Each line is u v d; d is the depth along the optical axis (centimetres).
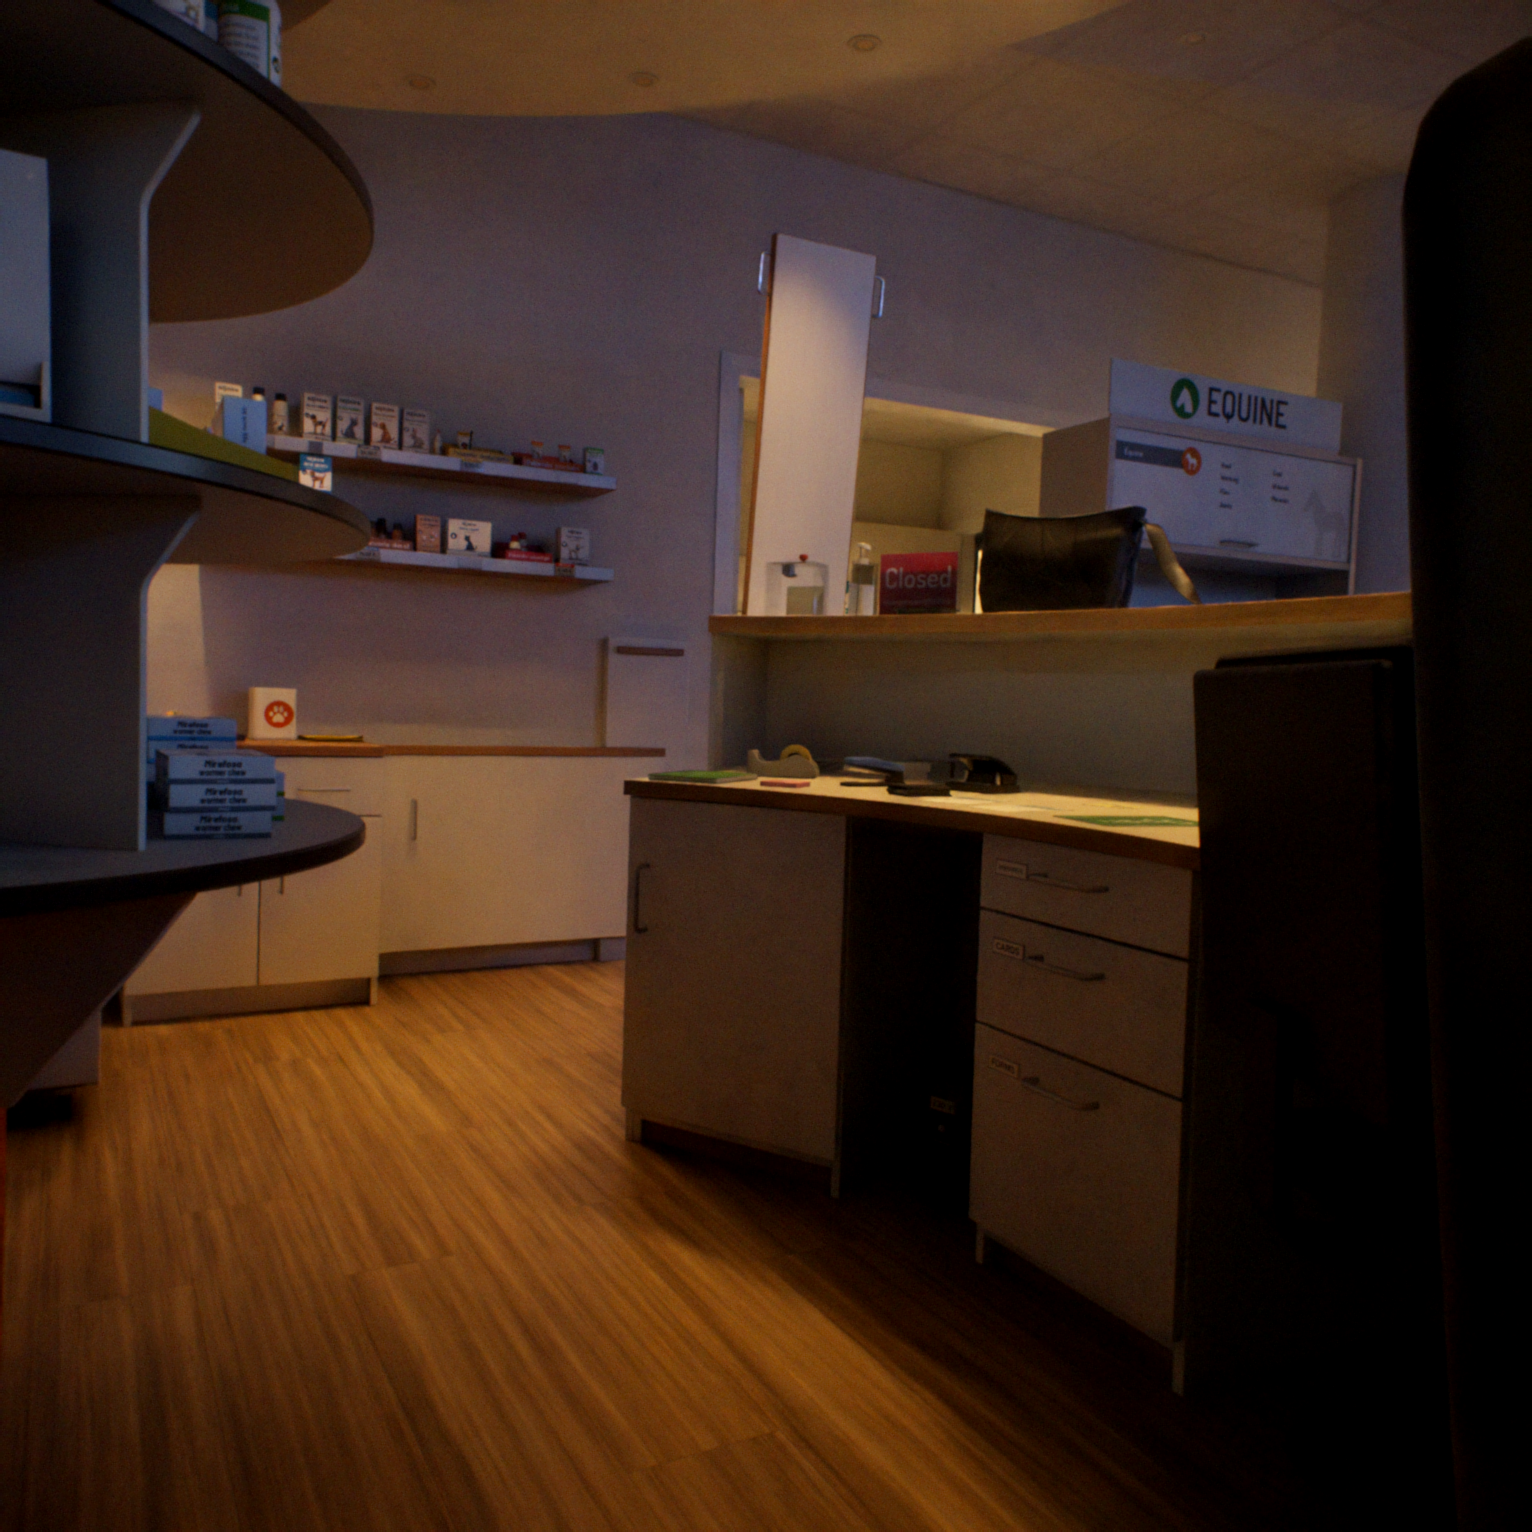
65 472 90.8
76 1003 103.8
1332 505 452.5
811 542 343.8
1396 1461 142.1
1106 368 528.0
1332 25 367.0
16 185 89.6
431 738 404.6
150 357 361.6
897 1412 164.5
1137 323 534.5
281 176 111.6
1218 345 557.1
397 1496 144.8
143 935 101.8
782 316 329.1
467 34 298.7
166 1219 216.3
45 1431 156.0
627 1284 196.9
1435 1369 181.5
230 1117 267.0
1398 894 105.3
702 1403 165.0
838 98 416.6
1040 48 382.3
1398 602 193.6
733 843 241.7
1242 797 131.7
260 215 121.1
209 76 94.1
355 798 355.9
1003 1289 199.7
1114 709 279.4
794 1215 225.0
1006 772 249.2
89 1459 150.7
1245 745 130.3
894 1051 249.6
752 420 775.4
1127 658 277.1
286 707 372.5
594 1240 212.2
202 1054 311.2
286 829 119.9
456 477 394.4
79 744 102.9
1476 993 9.1
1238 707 131.5
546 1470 150.1
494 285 406.0
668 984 250.8
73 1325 181.0
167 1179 233.4
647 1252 208.3
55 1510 141.7
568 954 429.9
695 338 439.8
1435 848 9.4
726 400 446.1
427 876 397.2
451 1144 254.6
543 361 414.9
